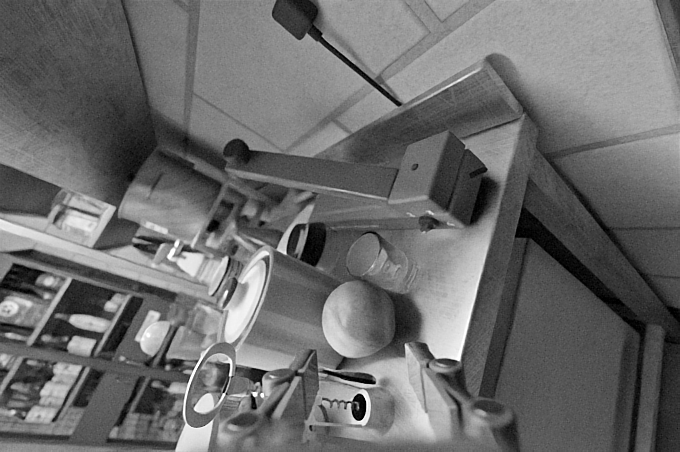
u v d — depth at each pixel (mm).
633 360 668
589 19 212
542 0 212
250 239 661
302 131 530
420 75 315
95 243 982
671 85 233
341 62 339
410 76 322
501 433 80
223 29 362
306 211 687
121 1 363
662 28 202
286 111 486
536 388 424
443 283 279
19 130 309
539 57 250
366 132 415
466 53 272
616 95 256
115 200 815
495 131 312
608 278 484
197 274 1021
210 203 812
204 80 493
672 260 473
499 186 276
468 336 238
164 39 426
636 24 204
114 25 375
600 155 324
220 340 358
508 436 83
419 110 333
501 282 264
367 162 500
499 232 264
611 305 691
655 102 250
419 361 138
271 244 711
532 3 216
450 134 261
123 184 808
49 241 890
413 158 287
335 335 277
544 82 270
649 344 614
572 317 495
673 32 200
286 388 121
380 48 301
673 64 219
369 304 269
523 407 404
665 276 535
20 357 1634
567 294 486
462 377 124
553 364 454
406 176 283
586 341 525
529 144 296
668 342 712
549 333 449
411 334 283
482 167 279
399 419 253
